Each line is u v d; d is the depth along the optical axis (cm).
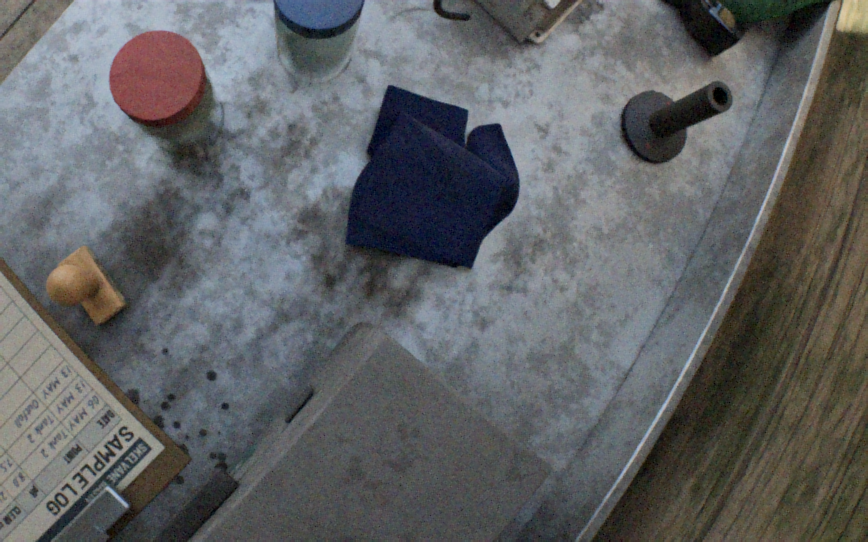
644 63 49.8
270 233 46.3
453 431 30.3
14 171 47.6
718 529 30.4
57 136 48.4
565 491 39.2
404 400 30.8
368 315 44.7
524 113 48.6
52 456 41.4
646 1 51.4
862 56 45.5
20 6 150.5
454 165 44.5
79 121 48.7
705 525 32.1
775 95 46.6
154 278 45.4
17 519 40.0
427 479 29.7
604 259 45.5
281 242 46.1
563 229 46.1
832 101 47.3
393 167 44.9
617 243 45.8
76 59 50.1
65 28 50.9
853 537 20.8
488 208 43.8
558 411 42.5
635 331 44.0
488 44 50.2
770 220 47.6
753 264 46.4
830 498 24.0
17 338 43.7
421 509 29.2
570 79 49.4
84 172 47.6
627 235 45.9
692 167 47.3
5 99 49.3
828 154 44.0
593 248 45.7
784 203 46.9
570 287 44.9
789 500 26.8
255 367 43.7
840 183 40.3
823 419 28.4
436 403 30.7
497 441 30.1
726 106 38.4
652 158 46.8
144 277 45.5
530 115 48.6
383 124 47.5
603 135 48.1
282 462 30.0
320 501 29.4
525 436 42.1
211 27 50.7
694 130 48.2
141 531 40.4
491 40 50.3
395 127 45.5
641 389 39.8
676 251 45.5
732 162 47.4
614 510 41.6
